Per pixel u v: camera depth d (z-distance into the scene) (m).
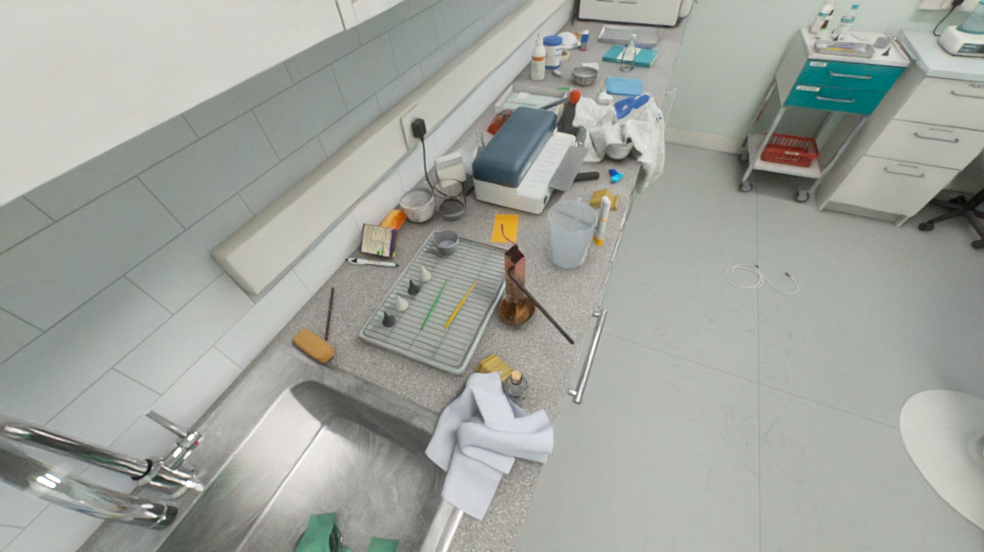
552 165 1.063
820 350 1.700
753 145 2.446
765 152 2.288
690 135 2.773
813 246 2.114
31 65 0.195
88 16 0.208
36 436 0.427
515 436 0.563
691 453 1.444
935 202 2.191
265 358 0.762
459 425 0.596
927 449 1.403
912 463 1.389
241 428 0.673
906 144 1.882
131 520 0.367
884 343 1.709
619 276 2.032
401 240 0.978
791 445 1.447
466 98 1.271
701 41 2.353
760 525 1.287
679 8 1.862
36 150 0.204
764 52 2.268
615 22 2.017
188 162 0.557
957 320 1.769
